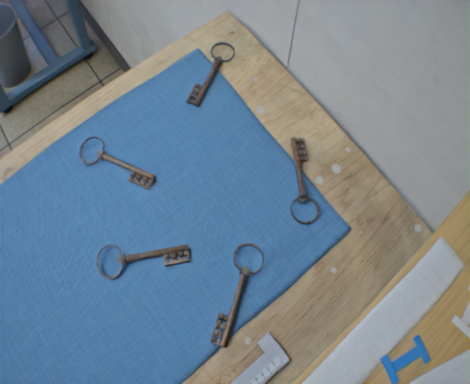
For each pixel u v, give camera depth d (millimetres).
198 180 686
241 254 639
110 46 1785
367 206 678
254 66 786
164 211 663
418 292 435
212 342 585
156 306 603
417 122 607
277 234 653
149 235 646
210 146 712
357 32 618
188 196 674
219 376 568
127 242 640
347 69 679
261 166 700
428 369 404
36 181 675
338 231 658
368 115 692
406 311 426
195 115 736
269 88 767
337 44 668
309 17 690
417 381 297
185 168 694
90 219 653
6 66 1648
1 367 556
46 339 576
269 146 715
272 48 826
